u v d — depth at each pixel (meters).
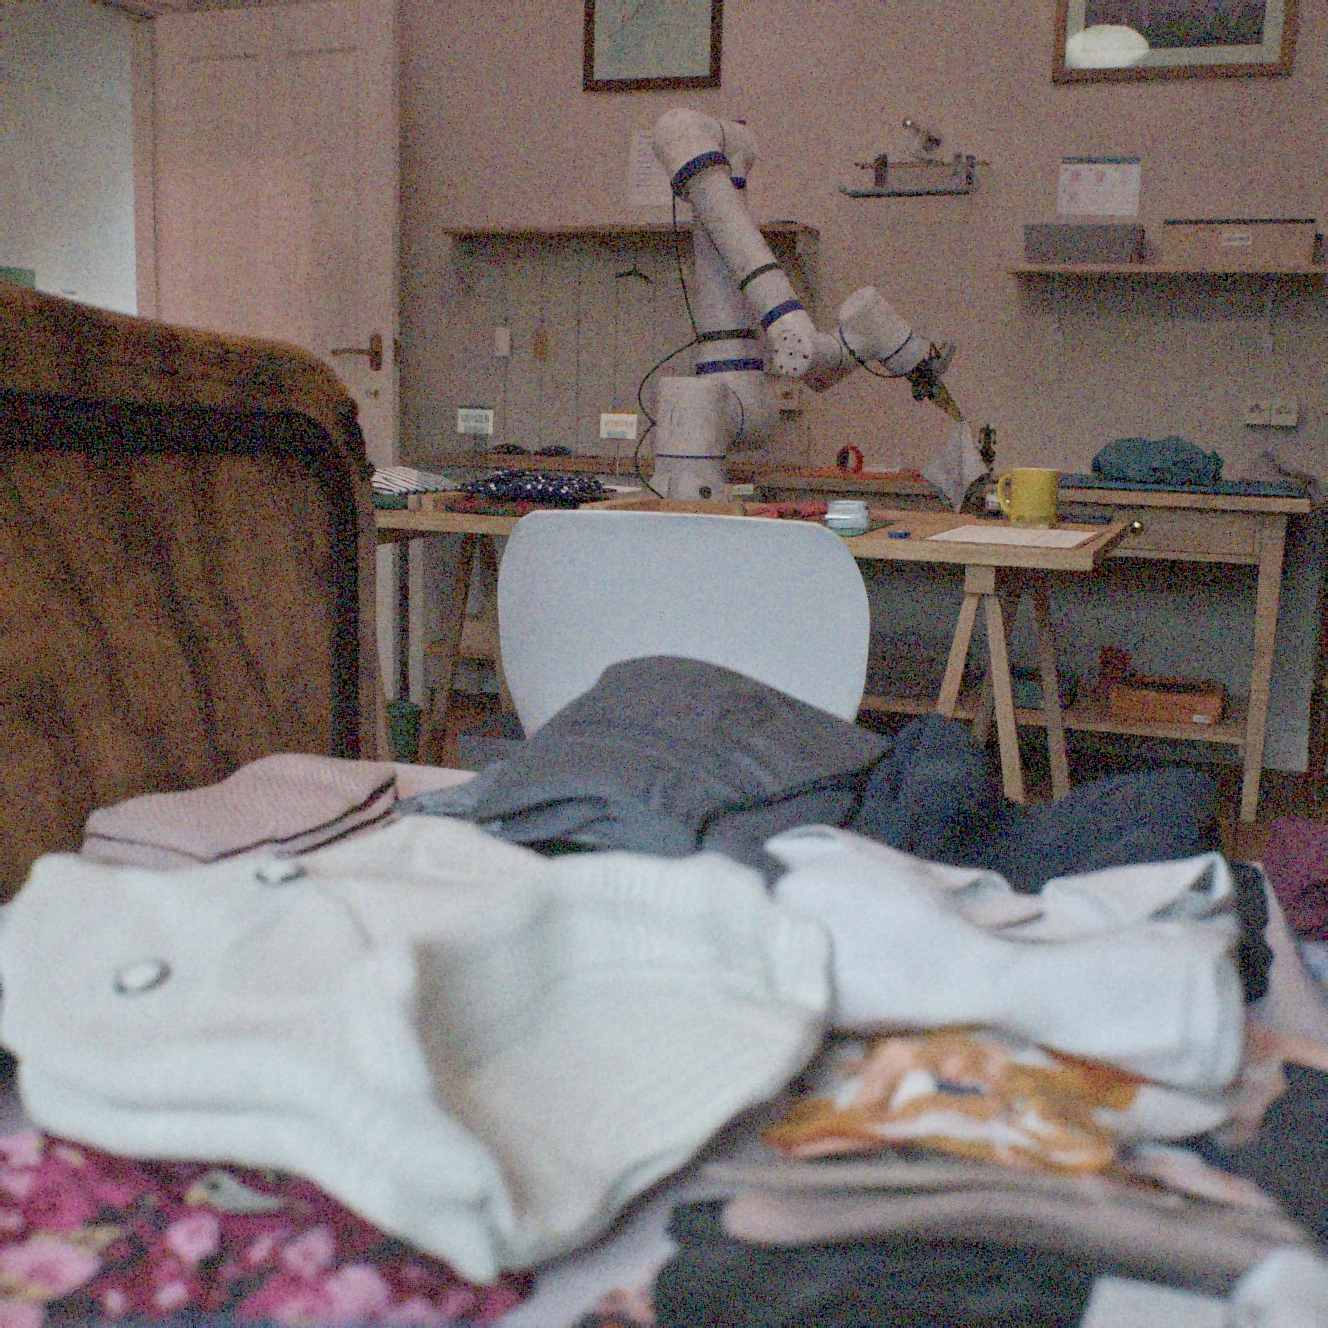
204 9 5.181
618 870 0.797
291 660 1.491
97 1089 0.679
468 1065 0.713
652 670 1.269
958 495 3.657
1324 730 3.986
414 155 5.028
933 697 4.193
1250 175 4.226
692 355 4.803
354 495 1.556
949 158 4.480
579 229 4.680
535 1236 0.625
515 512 2.638
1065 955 0.762
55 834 1.211
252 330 4.989
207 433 1.324
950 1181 0.620
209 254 5.012
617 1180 0.675
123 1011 0.727
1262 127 4.199
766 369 4.732
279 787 1.286
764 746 1.161
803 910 0.808
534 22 4.830
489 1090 0.703
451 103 4.960
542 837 1.091
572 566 2.000
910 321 4.584
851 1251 0.645
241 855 1.172
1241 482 4.183
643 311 4.834
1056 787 2.920
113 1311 0.601
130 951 0.781
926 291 4.557
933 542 2.394
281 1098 0.626
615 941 0.795
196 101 4.956
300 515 1.485
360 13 4.690
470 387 5.065
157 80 5.035
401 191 5.061
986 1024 0.773
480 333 5.025
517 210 4.939
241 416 1.380
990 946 0.767
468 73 4.926
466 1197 0.611
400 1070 0.628
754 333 3.761
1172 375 4.367
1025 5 4.352
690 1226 0.660
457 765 4.208
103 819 1.206
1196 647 4.453
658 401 3.640
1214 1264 0.606
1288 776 4.330
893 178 4.540
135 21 5.030
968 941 0.770
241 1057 0.635
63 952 0.784
